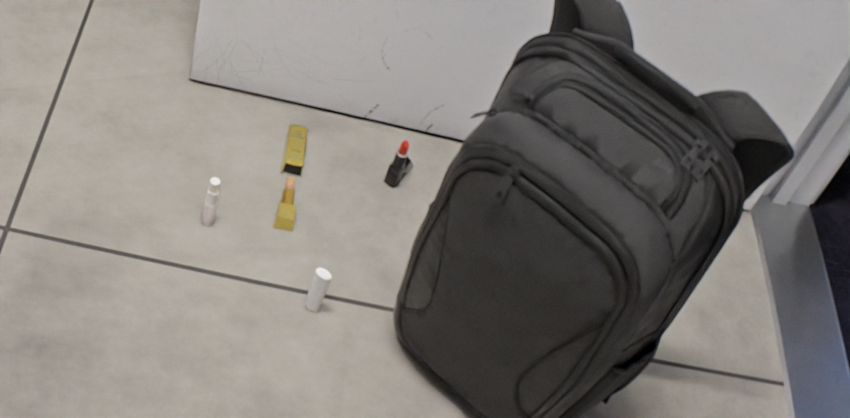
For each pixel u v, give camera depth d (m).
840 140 1.252
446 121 1.424
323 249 1.318
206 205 1.318
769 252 1.295
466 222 0.996
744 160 0.897
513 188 0.934
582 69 0.941
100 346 1.222
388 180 1.386
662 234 0.859
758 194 1.316
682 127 0.877
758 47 1.157
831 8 1.076
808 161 1.285
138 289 1.278
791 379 1.150
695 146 0.863
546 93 0.949
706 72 1.214
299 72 1.448
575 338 0.934
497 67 1.329
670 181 0.866
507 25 1.277
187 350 1.217
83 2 1.655
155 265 1.303
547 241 0.917
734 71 1.196
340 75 1.428
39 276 1.291
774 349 1.187
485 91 1.364
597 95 0.925
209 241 1.328
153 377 1.192
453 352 1.095
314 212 1.360
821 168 1.298
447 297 1.060
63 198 1.378
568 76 0.944
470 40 1.314
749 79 1.195
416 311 1.128
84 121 1.474
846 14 1.072
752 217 1.343
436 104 1.409
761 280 1.265
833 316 1.213
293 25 1.393
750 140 0.883
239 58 1.465
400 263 1.301
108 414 1.160
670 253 0.863
